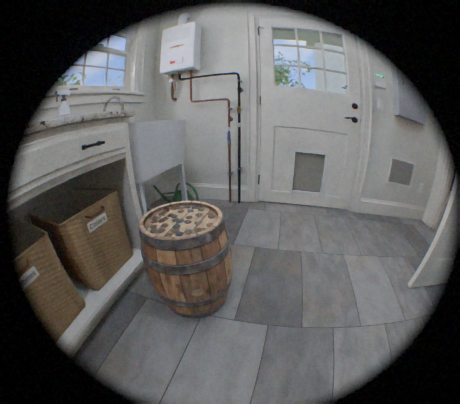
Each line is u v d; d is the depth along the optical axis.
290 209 1.836
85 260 0.648
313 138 1.586
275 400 0.408
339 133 1.494
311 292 0.915
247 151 1.758
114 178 0.857
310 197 1.847
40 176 0.358
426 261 0.679
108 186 0.891
